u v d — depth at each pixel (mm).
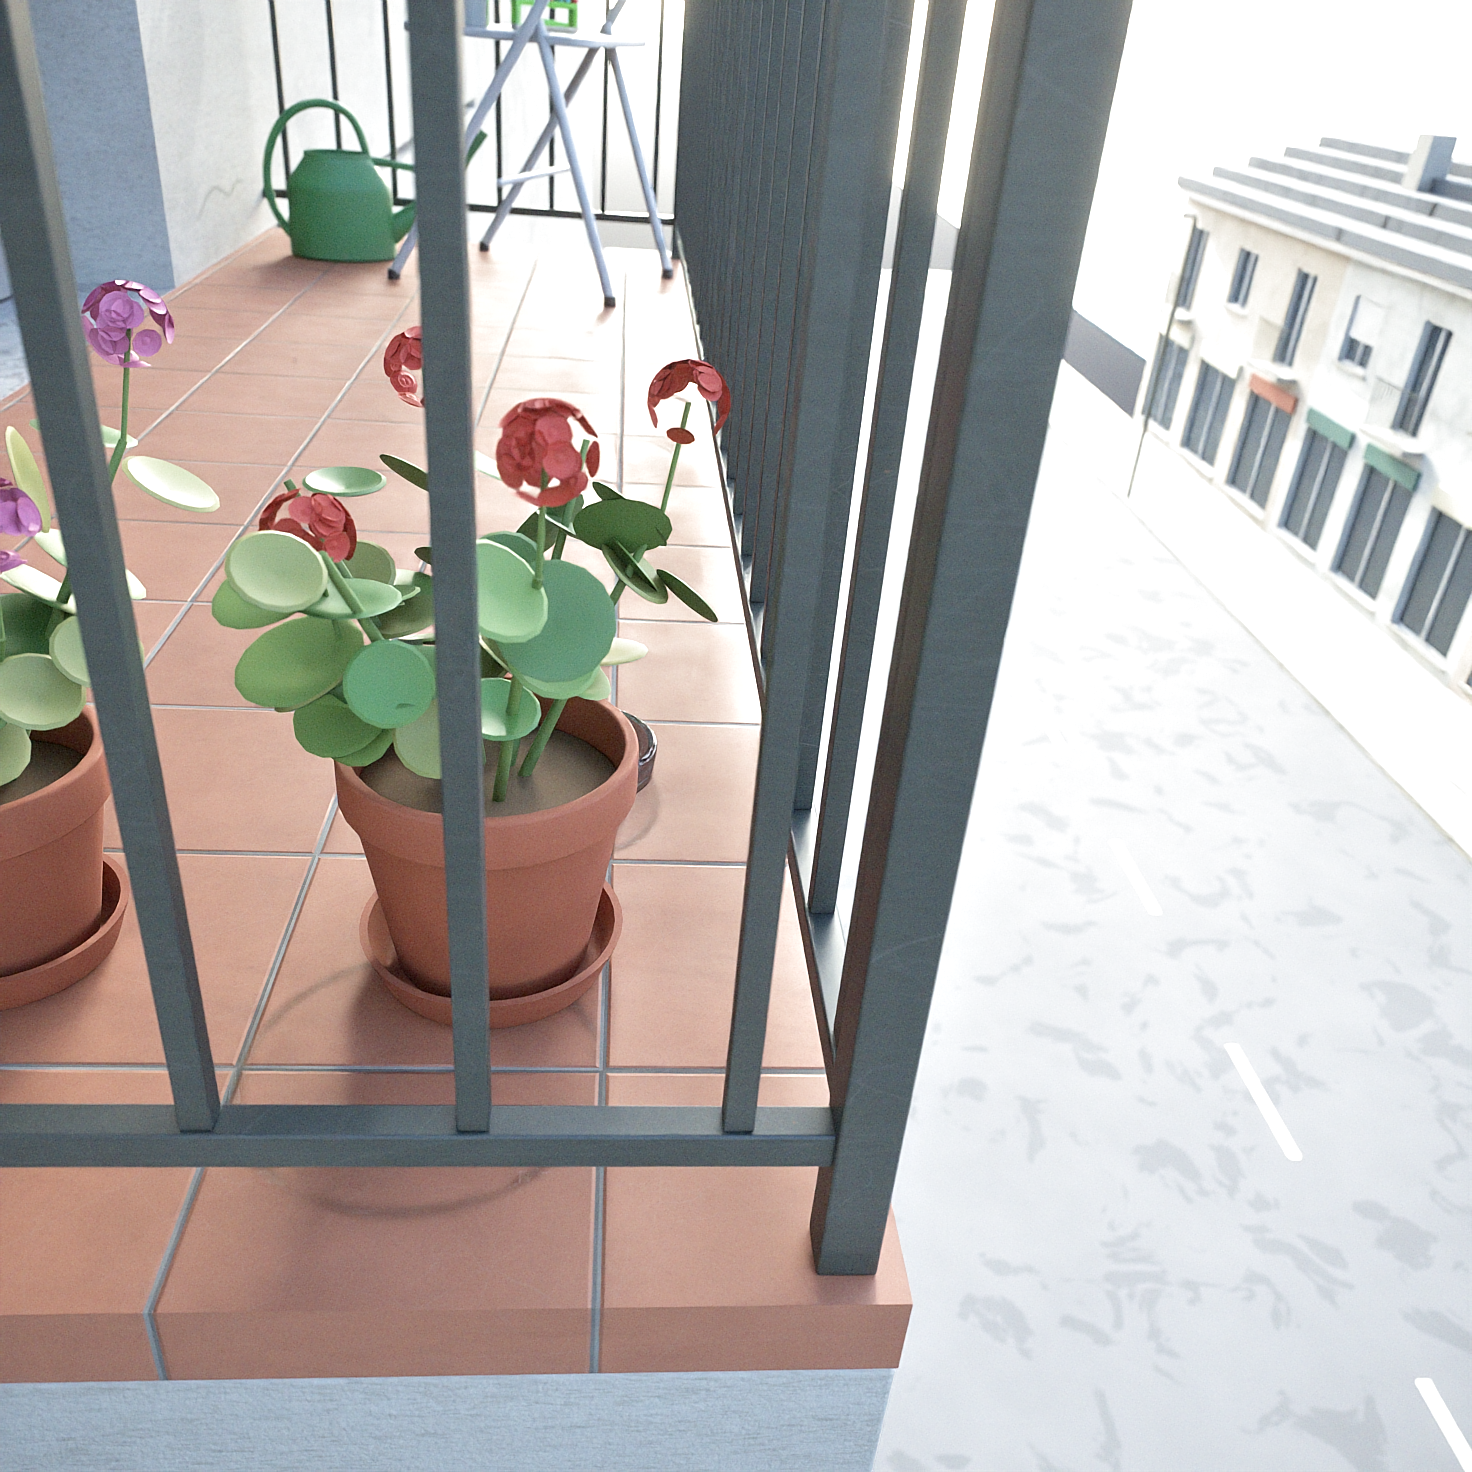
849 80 356
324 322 2177
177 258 2319
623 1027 745
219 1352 583
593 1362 605
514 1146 556
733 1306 591
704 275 1841
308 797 927
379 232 2640
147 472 658
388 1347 589
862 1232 594
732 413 1307
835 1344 611
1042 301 382
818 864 690
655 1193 643
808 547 426
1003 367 392
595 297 2526
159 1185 625
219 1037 714
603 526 677
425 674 608
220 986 749
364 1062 706
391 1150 553
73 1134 537
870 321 648
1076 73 352
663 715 1073
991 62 405
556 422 502
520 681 595
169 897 481
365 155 2586
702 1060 727
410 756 629
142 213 2249
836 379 398
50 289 369
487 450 1647
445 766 460
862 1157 568
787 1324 601
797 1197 648
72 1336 570
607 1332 595
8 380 1750
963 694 450
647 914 839
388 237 2663
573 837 671
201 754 966
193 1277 583
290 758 971
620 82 2589
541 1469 647
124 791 456
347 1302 578
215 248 2532
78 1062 690
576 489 530
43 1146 537
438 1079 699
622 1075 712
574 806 664
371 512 1426
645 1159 566
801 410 402
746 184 1295
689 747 1030
